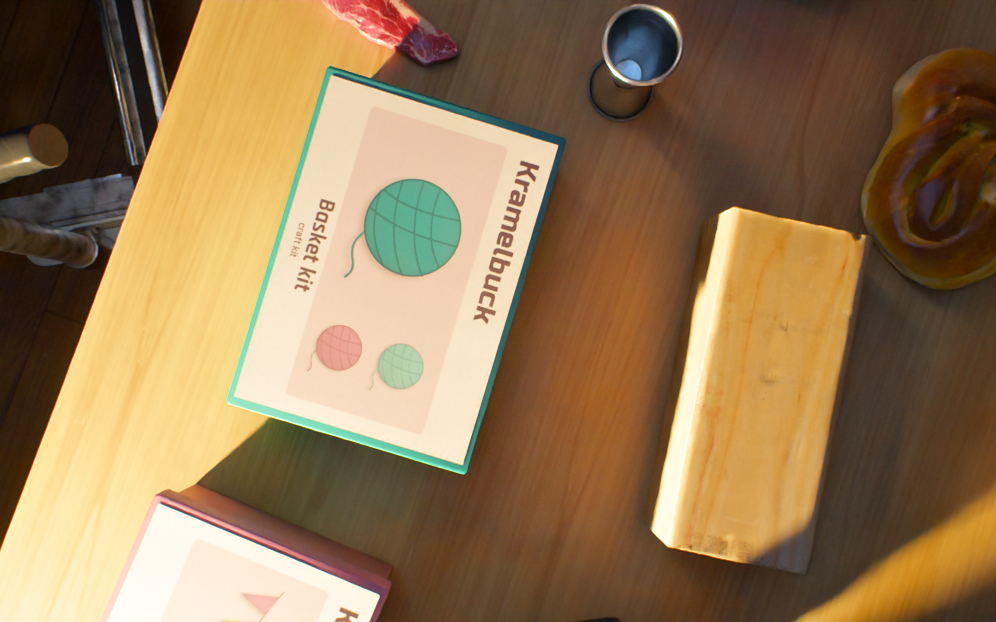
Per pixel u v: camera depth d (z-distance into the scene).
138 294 0.798
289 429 0.798
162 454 0.797
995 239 0.761
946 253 0.761
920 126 0.769
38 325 1.572
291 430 0.798
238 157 0.800
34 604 0.794
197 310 0.798
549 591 0.800
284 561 0.712
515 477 0.800
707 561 0.802
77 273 1.574
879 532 0.804
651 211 0.804
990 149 0.765
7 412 1.570
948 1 0.810
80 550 0.795
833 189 0.807
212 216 0.800
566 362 0.802
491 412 0.801
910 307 0.806
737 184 0.806
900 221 0.766
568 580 0.800
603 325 0.803
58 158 0.778
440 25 0.804
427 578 0.798
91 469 0.796
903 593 0.803
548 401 0.801
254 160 0.801
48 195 1.299
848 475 0.804
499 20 0.805
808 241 0.716
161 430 0.797
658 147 0.805
